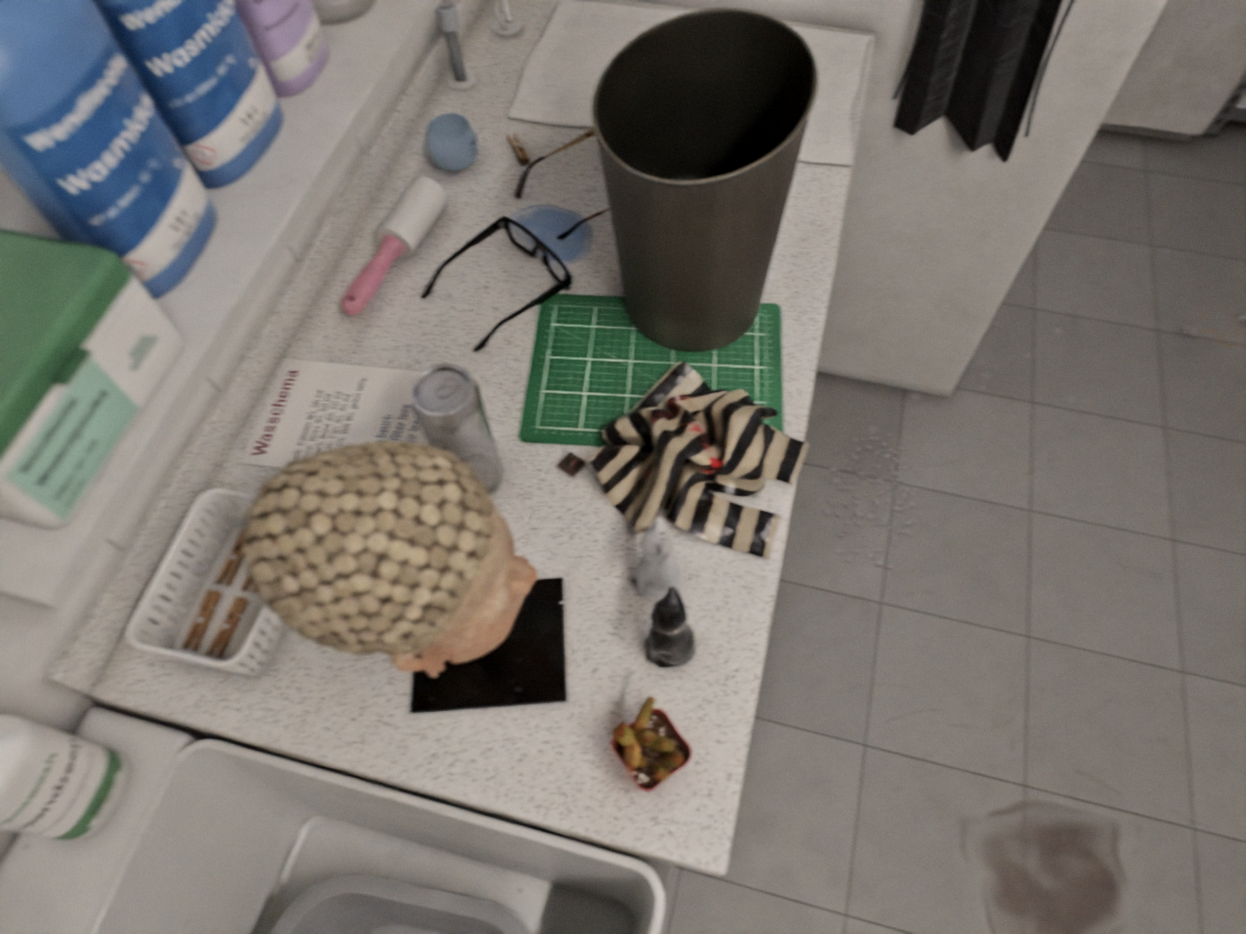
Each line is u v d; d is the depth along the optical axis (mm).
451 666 813
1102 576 1786
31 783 673
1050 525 1849
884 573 1801
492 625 645
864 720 1647
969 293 1730
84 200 573
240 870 942
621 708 796
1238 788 1569
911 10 1276
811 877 1510
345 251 1103
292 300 1012
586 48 1304
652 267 858
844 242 1699
